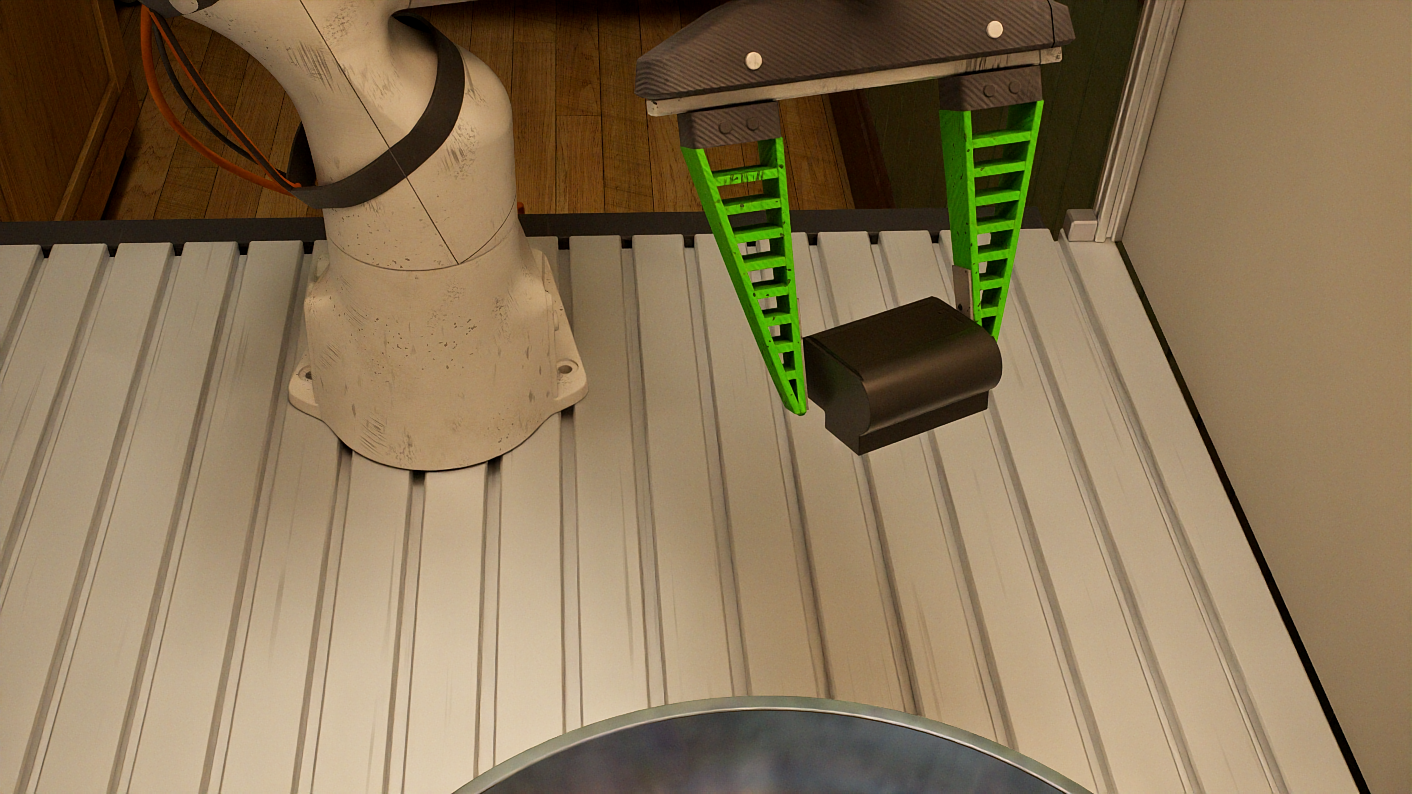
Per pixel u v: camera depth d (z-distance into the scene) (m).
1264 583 0.914
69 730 0.809
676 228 1.153
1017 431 1.001
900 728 0.543
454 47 0.854
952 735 0.540
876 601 0.893
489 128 0.844
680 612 0.882
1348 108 0.815
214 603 0.874
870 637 0.874
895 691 0.847
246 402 0.995
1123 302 1.103
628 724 0.539
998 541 0.930
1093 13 1.491
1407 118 0.758
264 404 0.994
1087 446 0.993
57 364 1.015
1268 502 0.920
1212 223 0.991
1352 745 0.827
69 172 2.375
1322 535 0.854
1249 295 0.939
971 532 0.935
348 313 0.914
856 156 2.713
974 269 0.564
